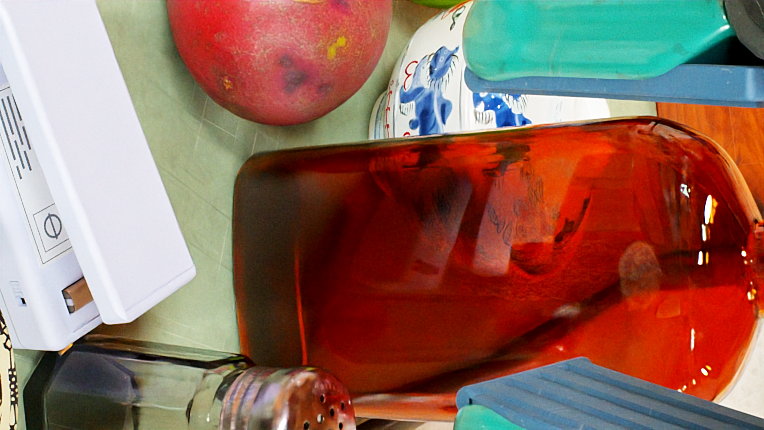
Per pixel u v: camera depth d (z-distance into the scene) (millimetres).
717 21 117
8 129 298
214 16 352
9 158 298
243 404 292
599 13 129
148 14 381
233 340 409
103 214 290
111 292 289
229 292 409
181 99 393
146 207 302
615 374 159
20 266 303
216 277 404
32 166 305
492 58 141
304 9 350
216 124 407
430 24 457
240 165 417
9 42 274
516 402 149
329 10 354
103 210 290
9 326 316
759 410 684
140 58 377
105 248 289
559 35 134
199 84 376
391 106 449
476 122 426
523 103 433
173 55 390
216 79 365
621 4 127
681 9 120
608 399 151
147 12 380
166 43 388
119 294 291
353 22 359
